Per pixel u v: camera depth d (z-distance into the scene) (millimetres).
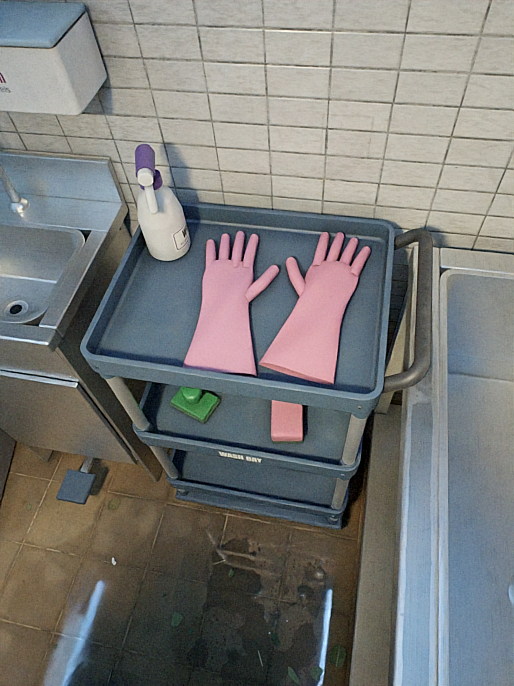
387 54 693
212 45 732
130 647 1316
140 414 971
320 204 939
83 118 885
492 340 1006
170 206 836
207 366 768
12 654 1323
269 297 858
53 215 1012
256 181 925
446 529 636
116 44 760
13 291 1097
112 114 866
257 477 1302
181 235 885
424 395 744
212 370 763
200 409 1056
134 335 829
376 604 1142
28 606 1387
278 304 848
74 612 1371
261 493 1278
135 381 1262
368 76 724
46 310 873
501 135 757
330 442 1018
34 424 1262
